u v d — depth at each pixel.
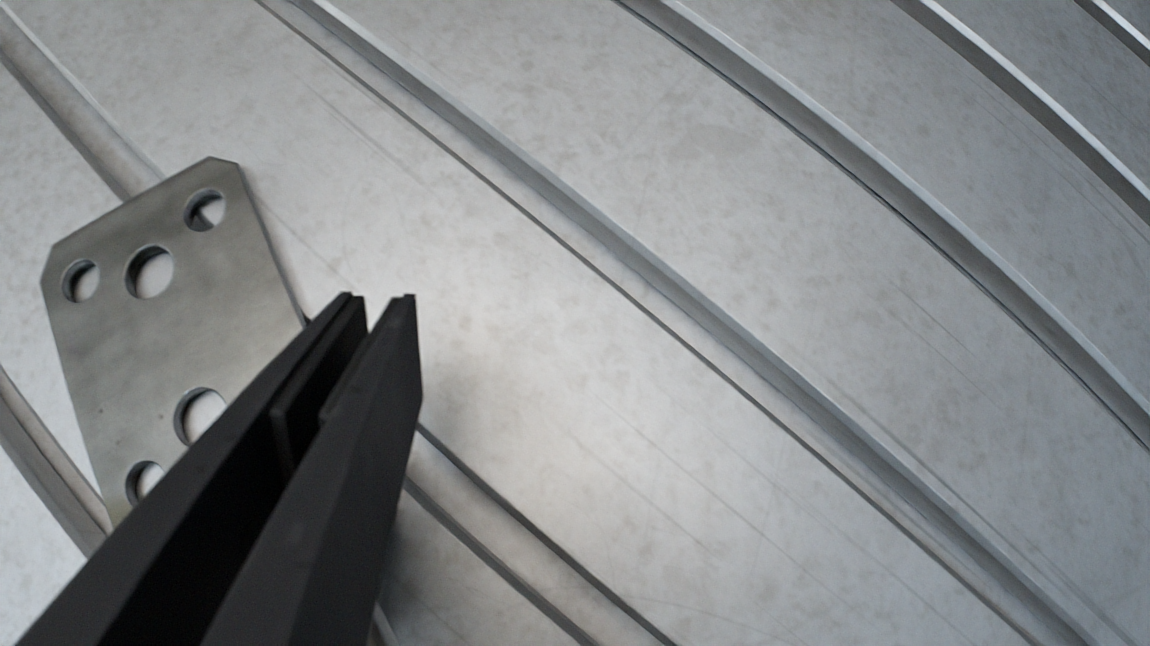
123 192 0.137
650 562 0.123
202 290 0.125
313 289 0.132
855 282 0.139
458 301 0.133
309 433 0.079
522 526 0.135
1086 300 0.143
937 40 0.158
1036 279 0.143
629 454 0.128
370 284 0.133
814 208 0.143
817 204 0.143
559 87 0.146
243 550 0.066
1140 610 0.125
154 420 0.118
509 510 0.125
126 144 0.151
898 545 0.126
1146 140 0.157
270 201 0.136
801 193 0.144
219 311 0.124
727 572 0.123
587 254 0.150
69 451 0.120
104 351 0.121
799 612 0.122
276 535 0.053
